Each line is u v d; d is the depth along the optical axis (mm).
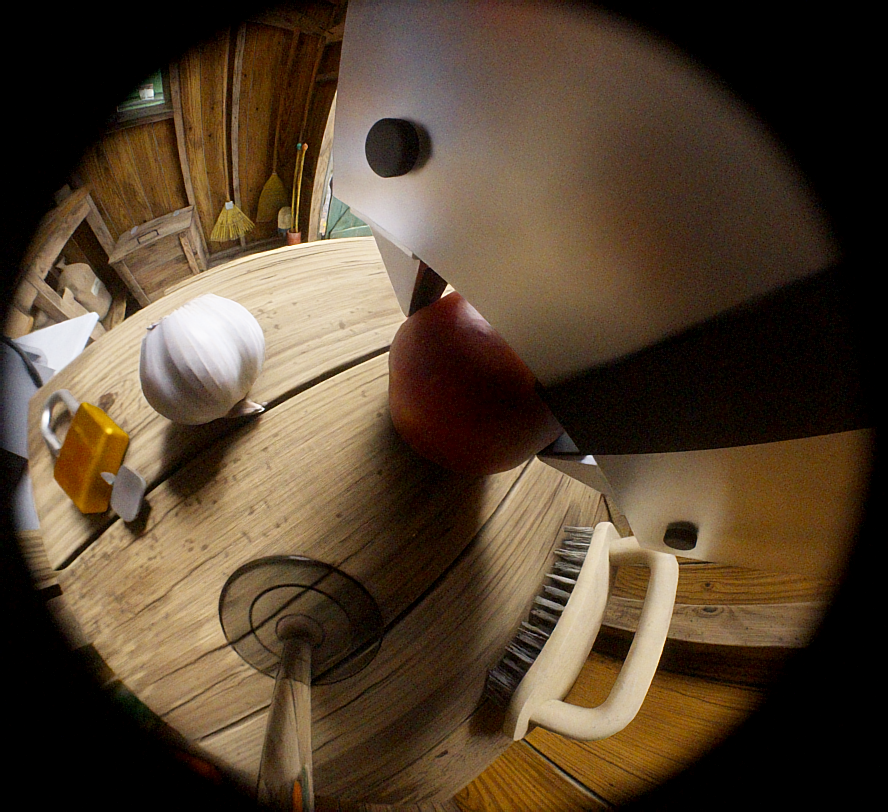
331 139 419
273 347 79
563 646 53
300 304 92
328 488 73
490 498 106
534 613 86
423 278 52
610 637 105
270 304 83
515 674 60
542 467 135
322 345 91
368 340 105
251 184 560
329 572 60
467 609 77
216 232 660
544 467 136
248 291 78
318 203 760
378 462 87
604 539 93
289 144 466
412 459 94
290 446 71
